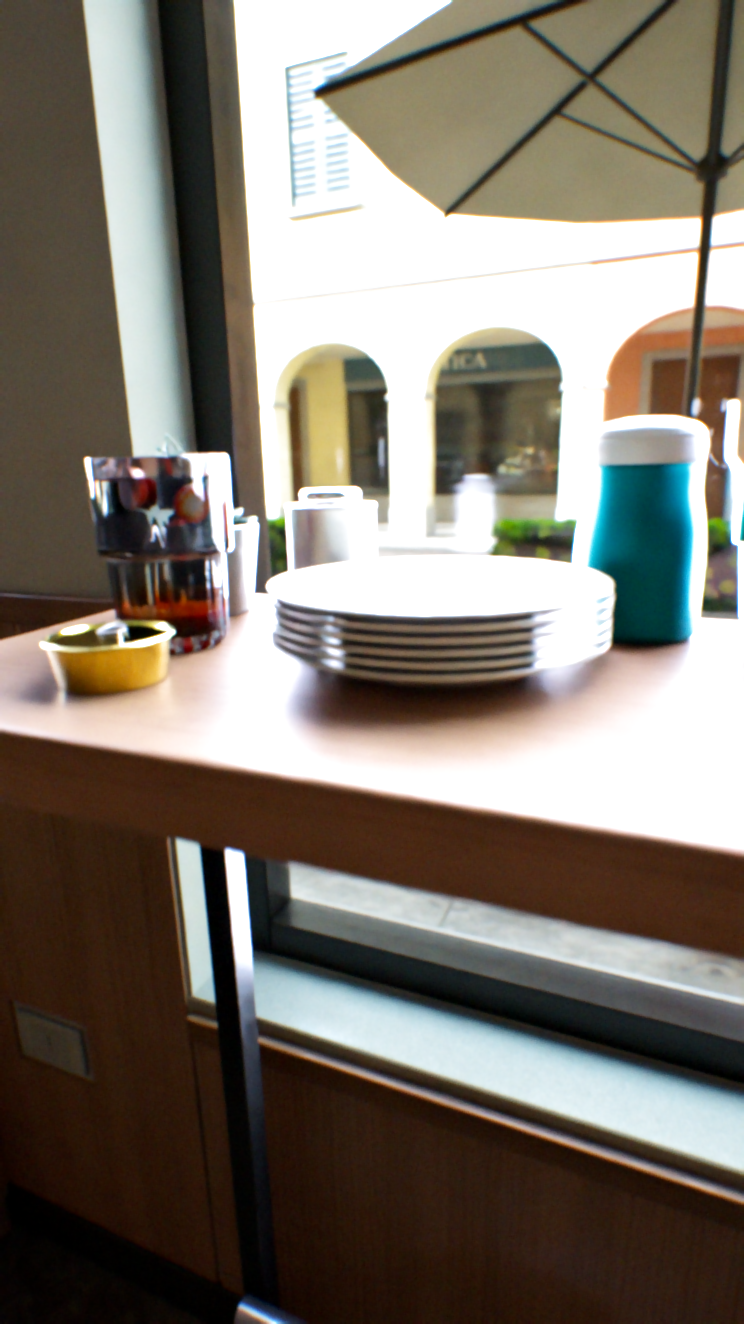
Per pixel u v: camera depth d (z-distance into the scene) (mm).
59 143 642
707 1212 645
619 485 430
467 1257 792
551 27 2015
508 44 2018
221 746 304
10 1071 1058
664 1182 654
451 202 2837
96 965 914
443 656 325
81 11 602
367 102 2038
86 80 616
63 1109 1029
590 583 402
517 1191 740
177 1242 1004
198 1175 945
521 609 322
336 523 514
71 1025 981
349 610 330
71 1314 1032
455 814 250
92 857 864
